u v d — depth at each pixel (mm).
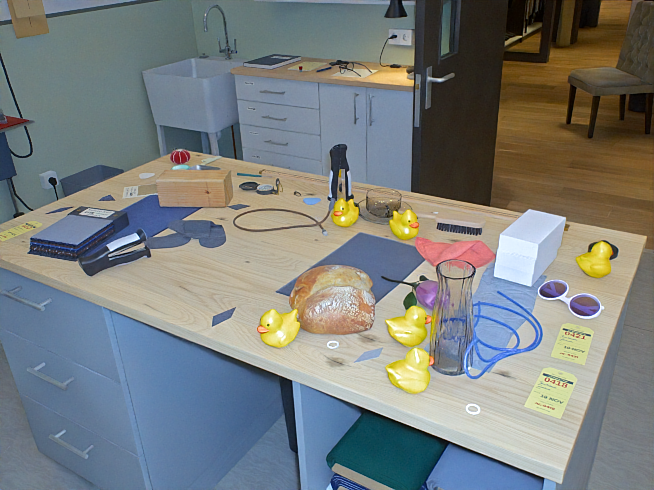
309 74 3461
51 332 1672
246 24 4067
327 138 3545
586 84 4980
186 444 1869
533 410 1035
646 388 2383
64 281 1490
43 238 1617
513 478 1191
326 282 1253
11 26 3218
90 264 1481
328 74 3441
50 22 3397
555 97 6245
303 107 3553
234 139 4505
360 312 1226
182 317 1329
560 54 8158
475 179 3340
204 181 1807
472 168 3262
